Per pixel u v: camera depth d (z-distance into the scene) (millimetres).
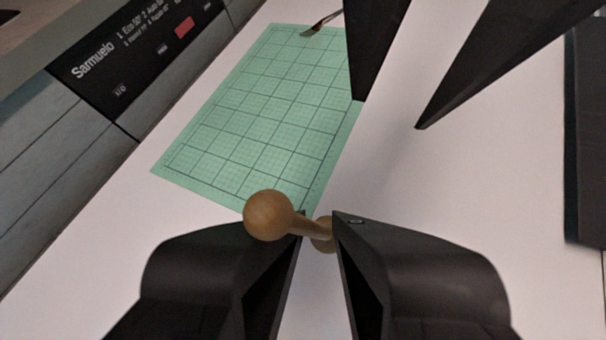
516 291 240
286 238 84
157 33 548
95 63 462
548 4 52
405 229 69
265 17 615
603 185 248
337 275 279
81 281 340
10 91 364
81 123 470
